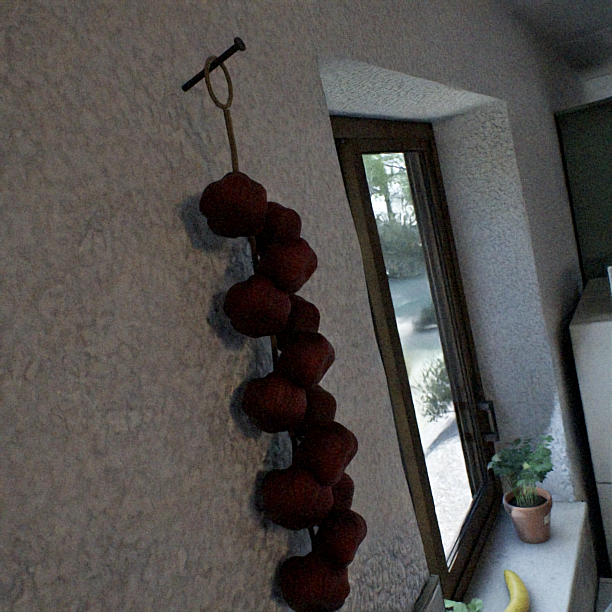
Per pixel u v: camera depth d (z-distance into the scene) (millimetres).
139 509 331
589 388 1504
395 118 1229
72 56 332
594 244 2080
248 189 366
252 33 492
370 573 544
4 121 292
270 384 387
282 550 437
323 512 398
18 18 306
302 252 388
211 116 430
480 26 1244
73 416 302
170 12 408
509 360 1493
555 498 1512
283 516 398
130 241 350
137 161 363
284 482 399
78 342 311
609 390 1483
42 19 318
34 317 292
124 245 345
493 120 1393
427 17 921
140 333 347
